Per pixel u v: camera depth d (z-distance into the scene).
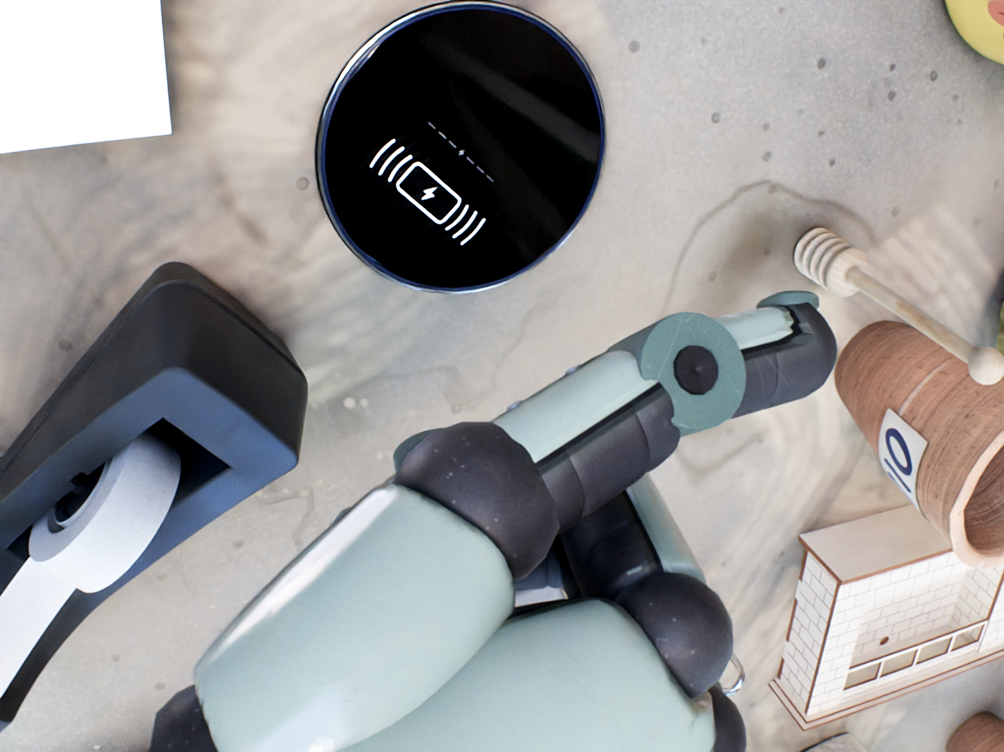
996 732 0.600
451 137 0.318
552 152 0.331
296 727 0.087
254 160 0.308
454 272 0.340
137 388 0.269
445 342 0.361
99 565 0.284
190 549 0.367
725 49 0.342
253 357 0.297
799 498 0.458
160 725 0.093
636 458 0.111
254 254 0.322
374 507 0.102
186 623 0.382
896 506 0.485
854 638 0.473
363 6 0.297
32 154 0.285
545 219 0.342
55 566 0.285
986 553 0.359
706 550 0.454
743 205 0.374
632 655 0.098
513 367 0.375
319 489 0.373
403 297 0.347
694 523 0.443
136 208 0.304
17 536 0.302
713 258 0.381
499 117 0.320
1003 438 0.328
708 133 0.355
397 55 0.300
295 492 0.370
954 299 0.432
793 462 0.445
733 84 0.349
